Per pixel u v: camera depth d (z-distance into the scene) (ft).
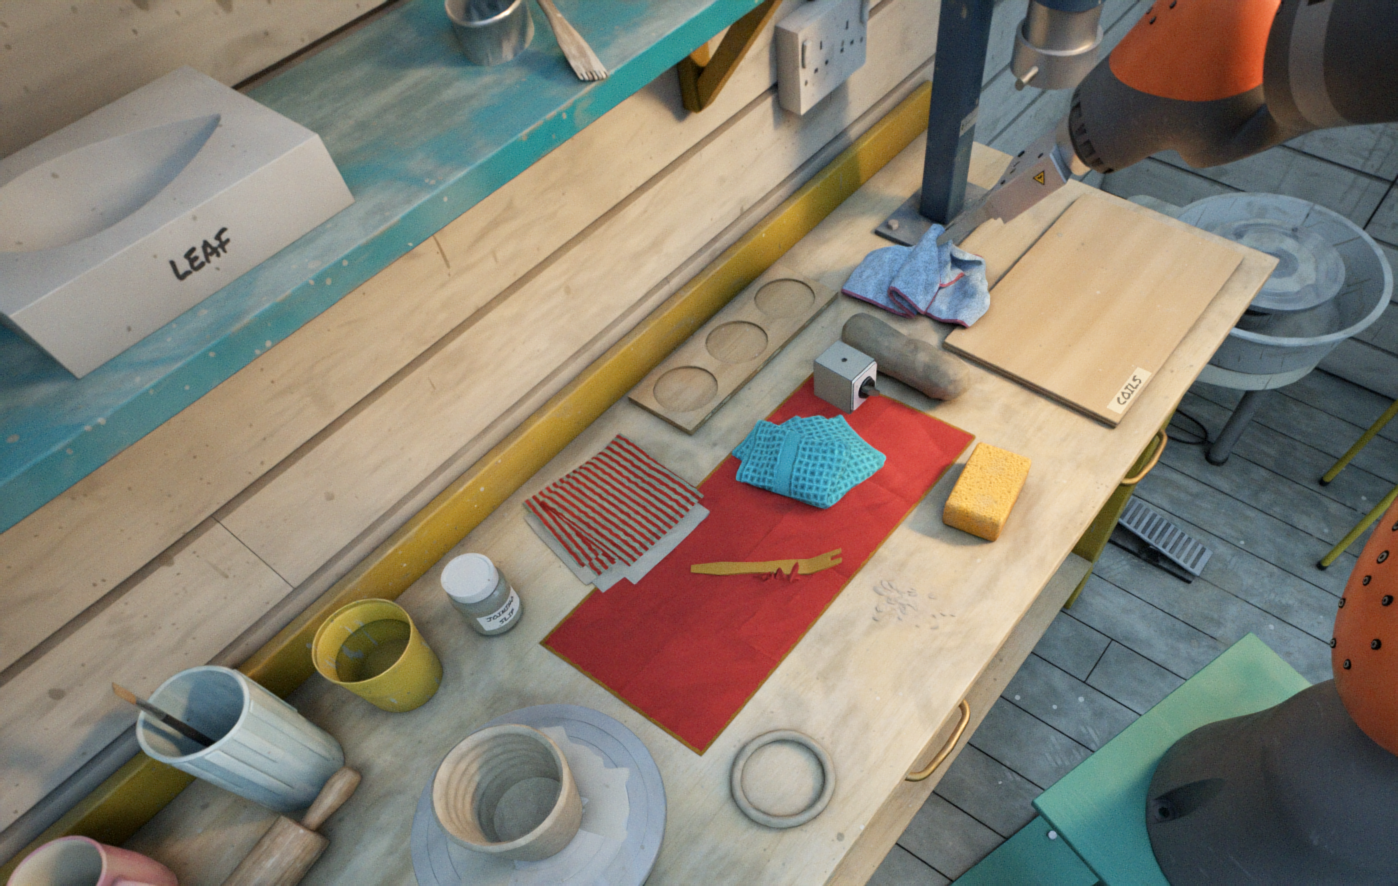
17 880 2.219
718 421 3.302
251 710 2.224
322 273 1.576
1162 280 3.579
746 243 3.492
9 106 1.562
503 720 2.315
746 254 3.522
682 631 2.865
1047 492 3.117
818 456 2.996
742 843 2.534
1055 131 2.911
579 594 2.946
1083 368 3.349
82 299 1.389
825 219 3.861
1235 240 5.535
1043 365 3.360
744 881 2.482
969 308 3.421
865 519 3.069
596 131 2.639
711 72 2.710
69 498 1.983
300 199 1.575
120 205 1.556
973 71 3.227
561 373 3.101
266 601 2.582
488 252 2.556
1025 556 2.988
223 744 2.175
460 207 1.734
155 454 2.085
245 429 2.235
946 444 3.226
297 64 1.898
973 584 2.938
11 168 1.500
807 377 3.399
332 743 2.631
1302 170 6.233
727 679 2.782
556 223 2.706
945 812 5.561
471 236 2.478
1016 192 2.931
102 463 1.446
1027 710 5.884
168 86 1.613
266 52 1.832
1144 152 2.686
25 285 1.359
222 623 2.497
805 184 3.666
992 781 5.653
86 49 1.604
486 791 2.118
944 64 3.219
